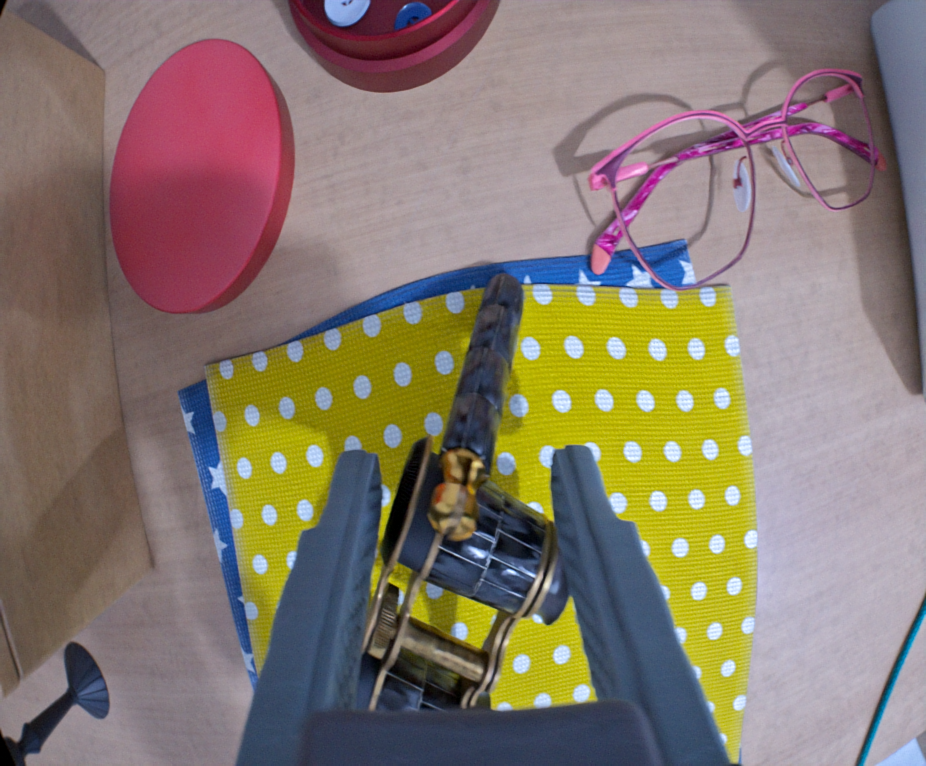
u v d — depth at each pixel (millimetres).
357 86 176
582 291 194
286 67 177
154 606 180
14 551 96
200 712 185
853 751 225
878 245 210
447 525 131
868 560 218
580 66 191
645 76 194
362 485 136
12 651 85
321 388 184
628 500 200
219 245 163
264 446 183
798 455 210
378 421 187
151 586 180
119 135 168
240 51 160
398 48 156
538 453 195
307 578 104
